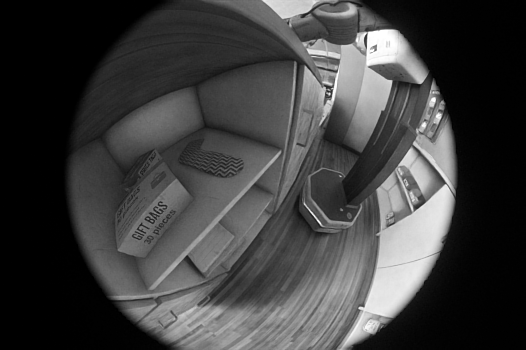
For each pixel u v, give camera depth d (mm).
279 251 592
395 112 137
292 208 836
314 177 747
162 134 314
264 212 731
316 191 654
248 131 343
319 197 619
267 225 740
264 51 94
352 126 1258
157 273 61
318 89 350
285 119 238
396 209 443
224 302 291
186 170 247
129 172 134
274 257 562
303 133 378
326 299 248
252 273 479
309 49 2639
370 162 368
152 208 99
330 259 484
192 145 341
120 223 52
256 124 303
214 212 168
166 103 260
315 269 456
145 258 69
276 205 623
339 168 1186
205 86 301
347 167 1202
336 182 702
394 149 187
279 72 160
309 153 1415
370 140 366
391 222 385
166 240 114
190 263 242
